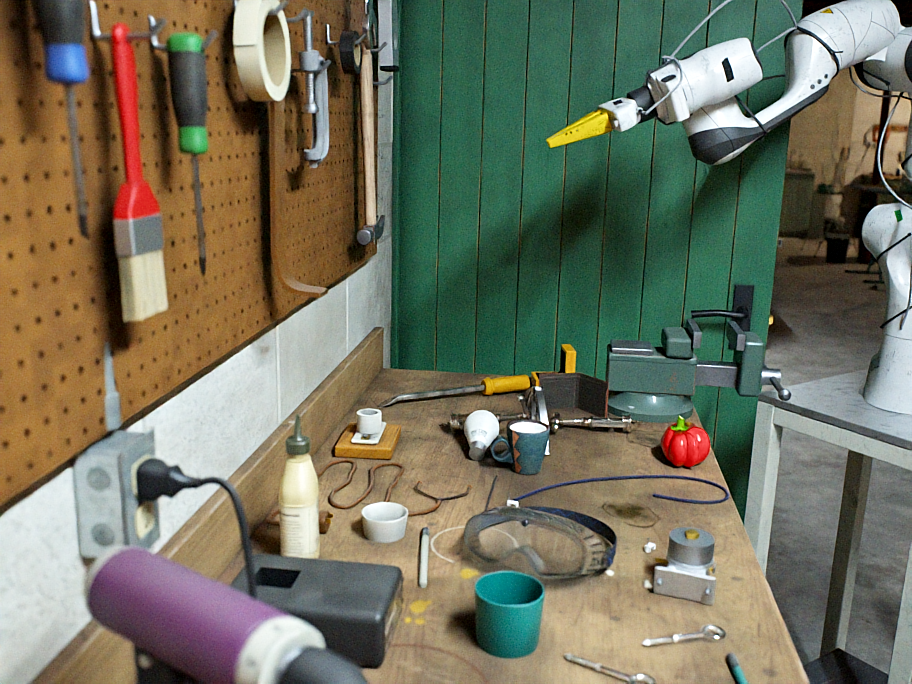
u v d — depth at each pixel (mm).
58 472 730
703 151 1518
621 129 1411
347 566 954
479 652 910
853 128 12069
